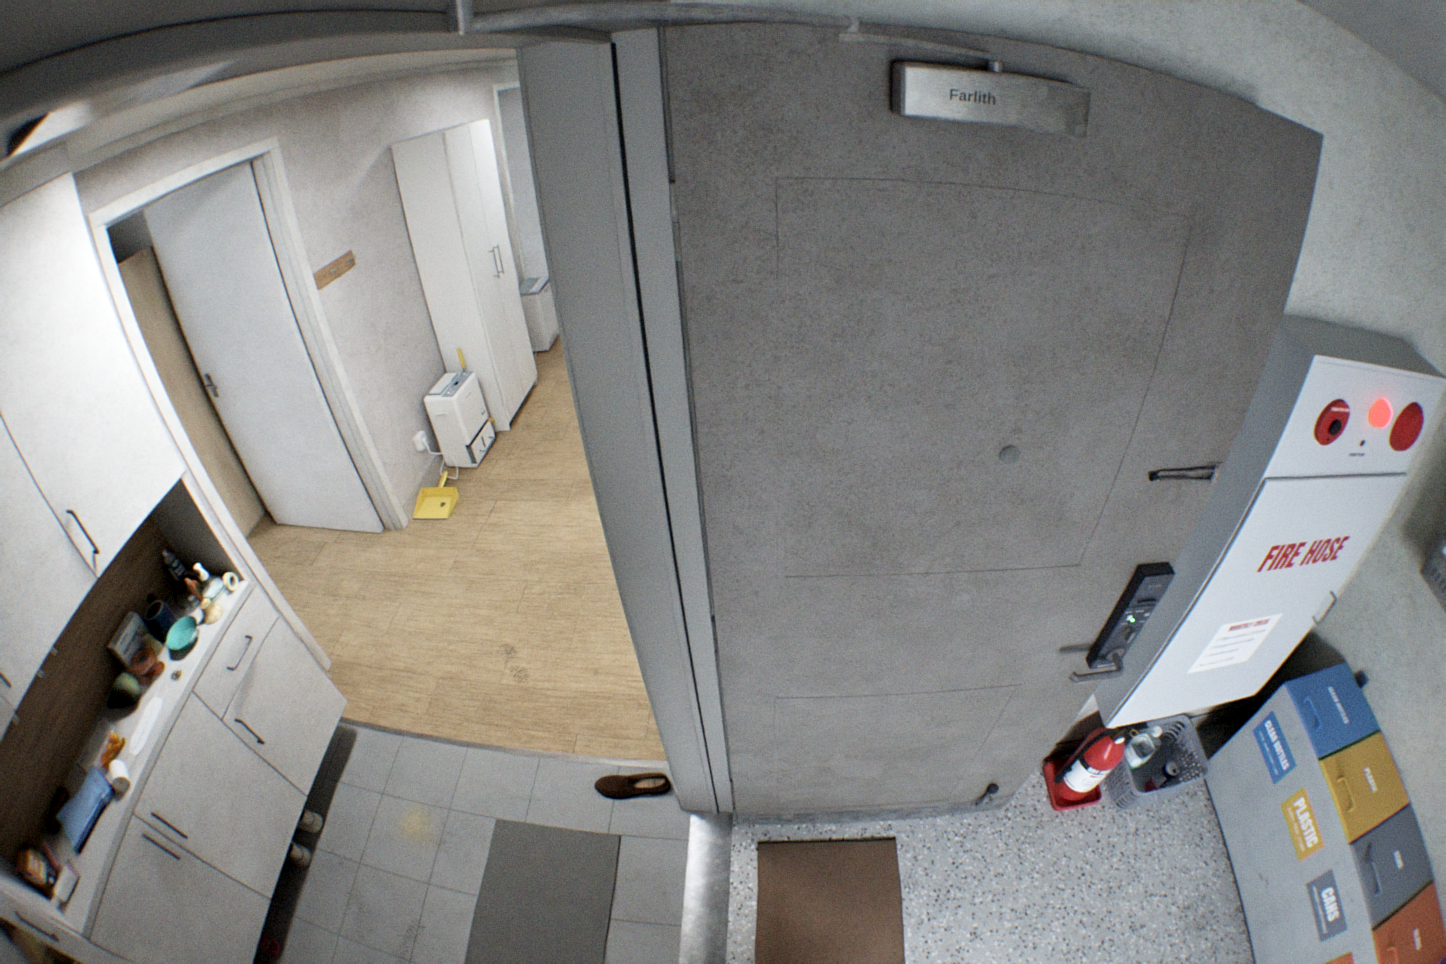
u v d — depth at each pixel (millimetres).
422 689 2184
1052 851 1548
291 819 1440
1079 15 590
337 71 1786
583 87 597
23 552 648
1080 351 718
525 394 3913
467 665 2291
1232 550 932
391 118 2565
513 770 1918
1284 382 765
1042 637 1094
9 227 529
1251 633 1111
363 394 2624
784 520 917
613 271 740
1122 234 614
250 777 1306
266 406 2477
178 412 2375
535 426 3728
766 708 1263
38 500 704
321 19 149
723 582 1011
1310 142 477
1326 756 1026
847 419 805
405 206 2811
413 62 2362
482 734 2033
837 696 1225
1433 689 814
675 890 1579
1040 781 1765
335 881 1474
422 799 1792
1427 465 950
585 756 1973
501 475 3331
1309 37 492
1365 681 1127
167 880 838
